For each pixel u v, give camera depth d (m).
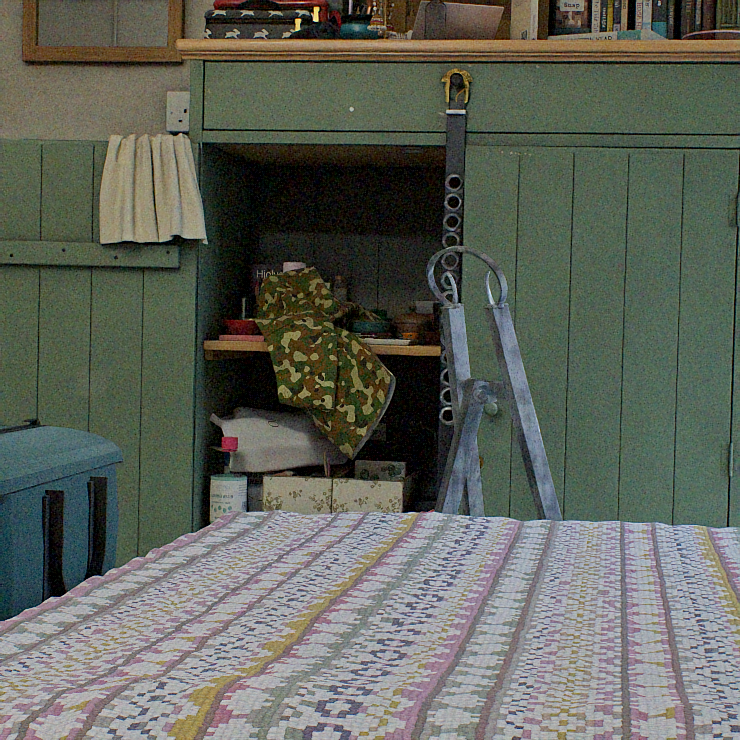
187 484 3.015
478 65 2.950
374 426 3.027
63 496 1.831
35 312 3.022
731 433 2.910
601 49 2.897
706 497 2.915
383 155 3.208
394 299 3.446
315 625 1.343
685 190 2.902
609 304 2.917
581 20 3.268
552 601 1.507
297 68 2.993
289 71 2.995
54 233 3.016
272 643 1.260
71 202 3.012
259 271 3.426
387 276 3.447
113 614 1.412
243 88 3.007
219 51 2.996
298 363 3.032
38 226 3.017
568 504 2.933
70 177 3.011
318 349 3.029
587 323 2.921
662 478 2.920
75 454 1.981
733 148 2.906
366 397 3.021
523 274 2.927
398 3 3.170
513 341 2.307
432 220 3.431
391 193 3.441
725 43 2.868
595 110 2.925
